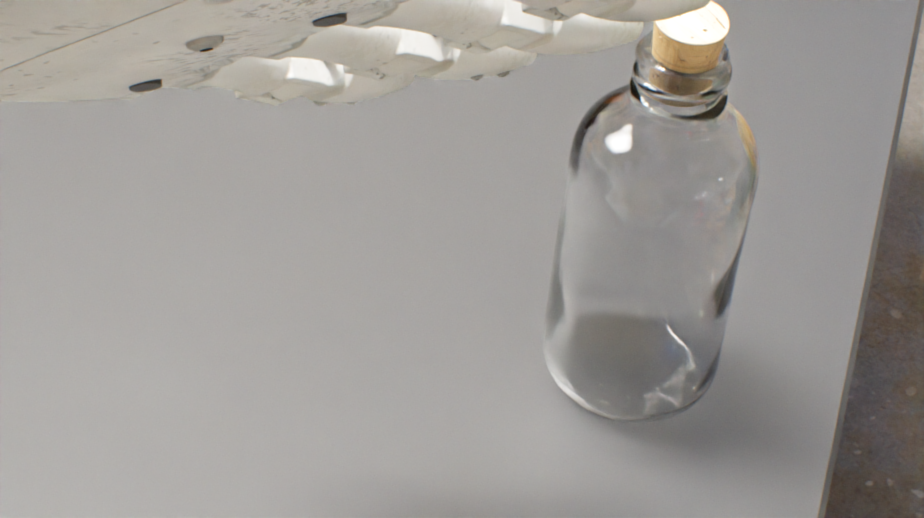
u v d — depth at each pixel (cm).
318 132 66.8
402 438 59.9
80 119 66.4
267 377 60.9
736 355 62.6
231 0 40.4
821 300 64.1
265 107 67.3
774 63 70.1
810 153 67.8
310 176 65.6
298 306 62.5
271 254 63.6
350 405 60.5
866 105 69.3
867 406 162.9
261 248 63.8
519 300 63.2
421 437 60.0
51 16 39.6
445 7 47.0
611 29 51.2
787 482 59.9
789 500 59.6
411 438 59.9
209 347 61.4
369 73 50.0
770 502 59.5
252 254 63.6
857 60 70.5
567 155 67.0
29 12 39.2
